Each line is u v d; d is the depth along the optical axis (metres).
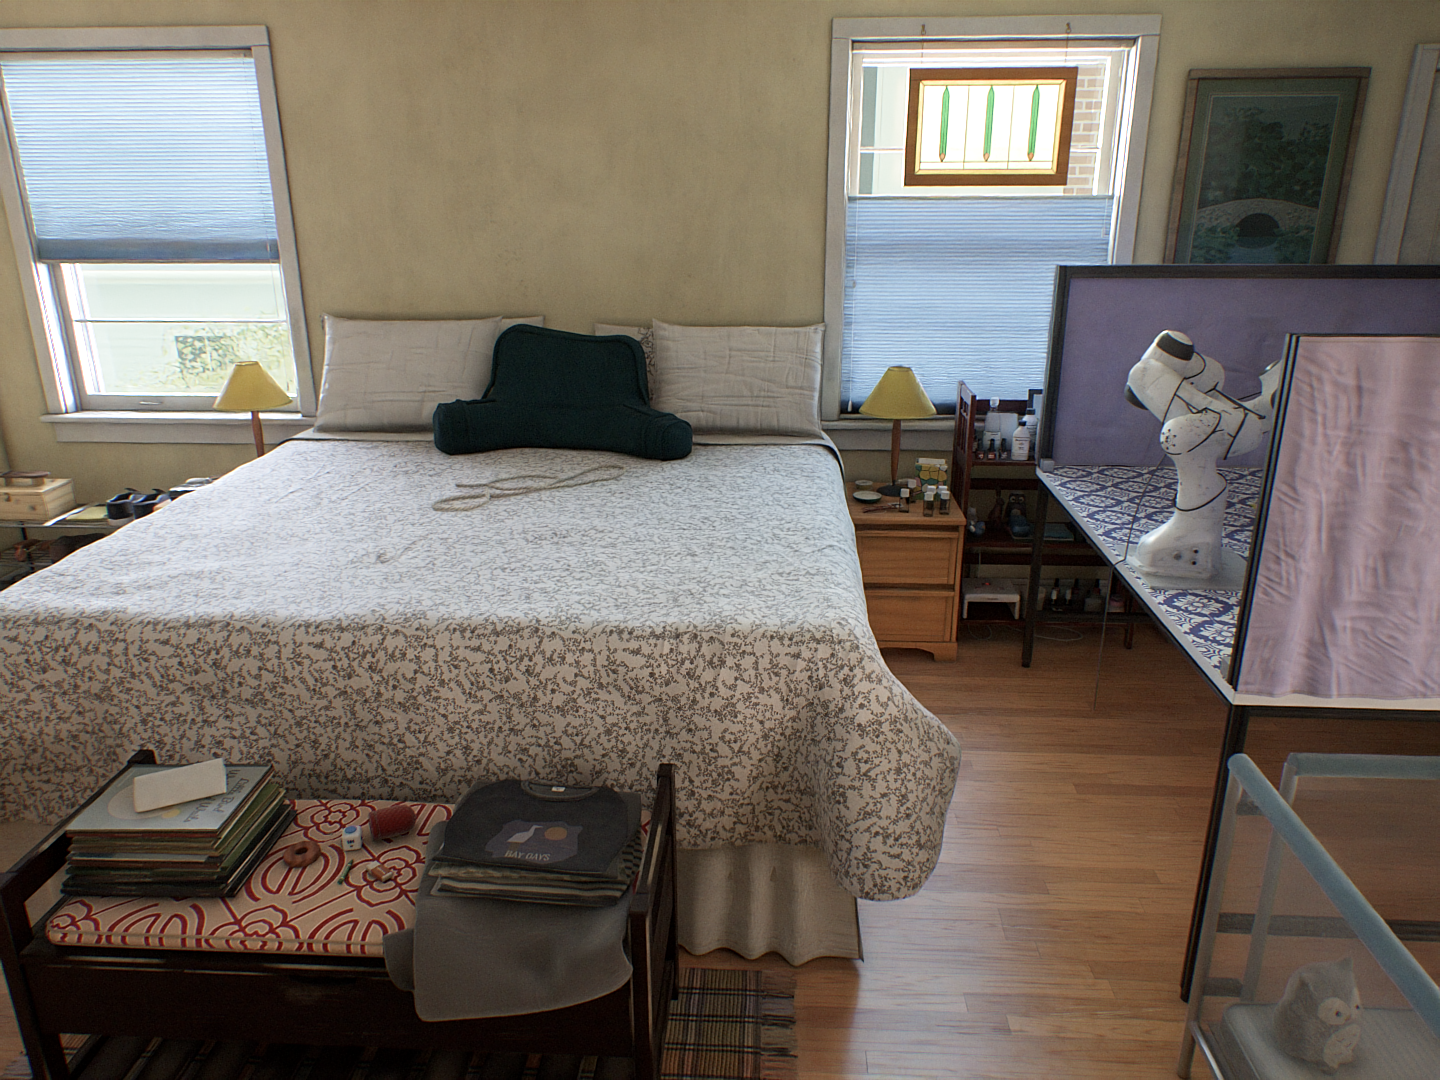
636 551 2.566
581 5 3.625
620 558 2.522
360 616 2.176
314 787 2.222
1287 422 1.783
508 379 3.563
